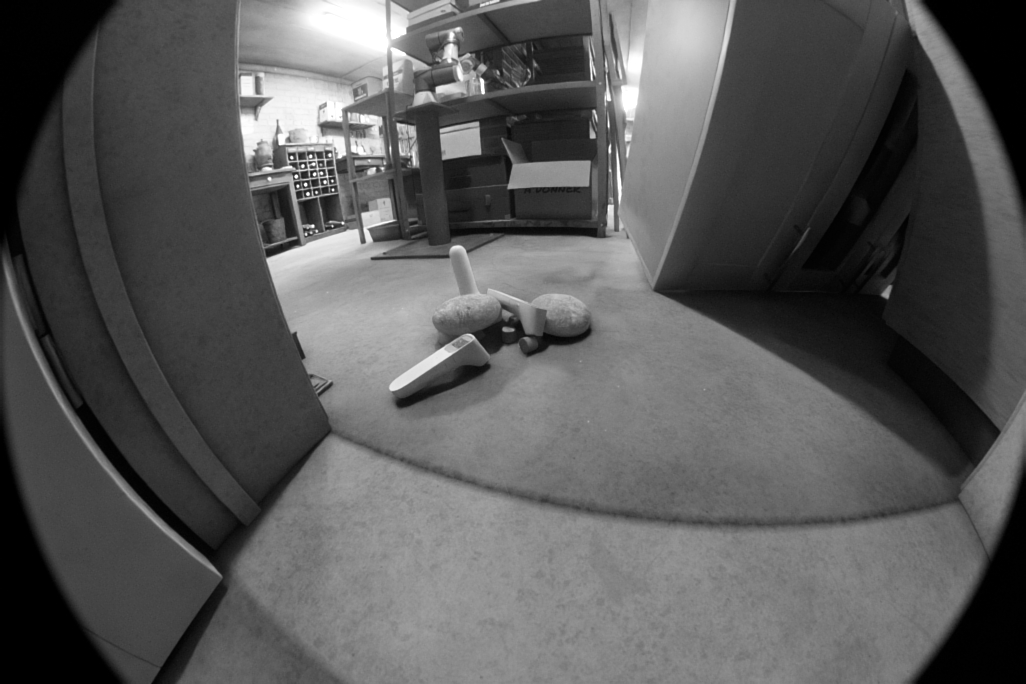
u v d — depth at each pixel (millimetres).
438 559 192
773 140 357
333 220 3164
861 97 224
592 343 477
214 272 174
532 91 1106
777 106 306
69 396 56
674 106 440
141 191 97
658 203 596
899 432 198
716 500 213
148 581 68
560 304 495
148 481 111
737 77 284
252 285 213
